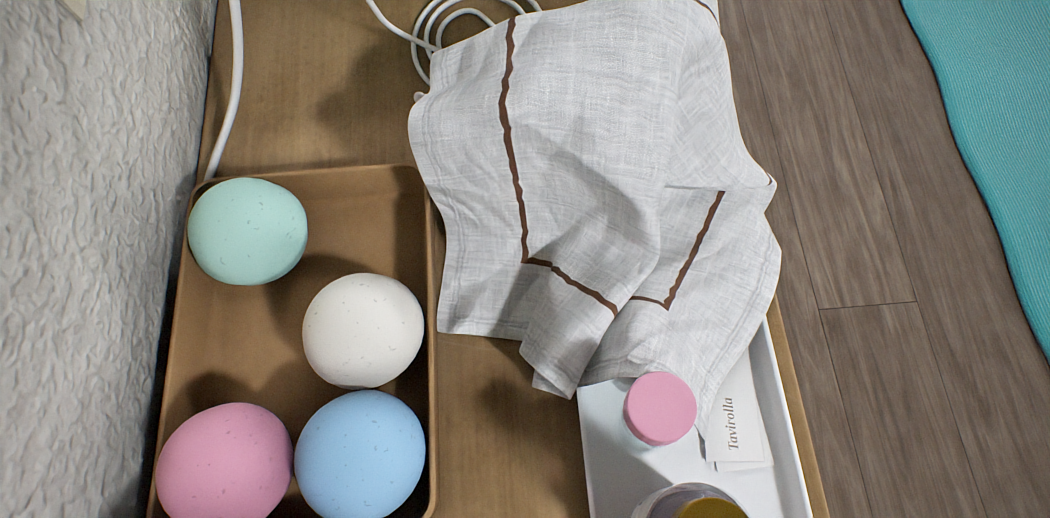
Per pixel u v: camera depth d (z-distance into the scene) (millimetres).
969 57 1384
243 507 303
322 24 470
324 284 393
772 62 1410
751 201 405
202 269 364
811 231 1262
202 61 456
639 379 286
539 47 316
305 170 426
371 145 432
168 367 345
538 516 344
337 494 296
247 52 463
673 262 383
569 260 367
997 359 1161
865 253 1242
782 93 1380
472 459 356
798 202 1286
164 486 299
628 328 332
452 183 352
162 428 333
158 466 306
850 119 1351
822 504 342
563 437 358
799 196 1291
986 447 1108
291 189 398
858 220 1267
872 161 1313
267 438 316
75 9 326
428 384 337
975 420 1124
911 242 1247
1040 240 1229
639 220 337
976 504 1076
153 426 363
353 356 320
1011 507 1074
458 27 465
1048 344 1158
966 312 1194
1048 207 1253
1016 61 1380
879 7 1453
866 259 1238
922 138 1329
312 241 404
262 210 350
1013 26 1413
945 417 1128
